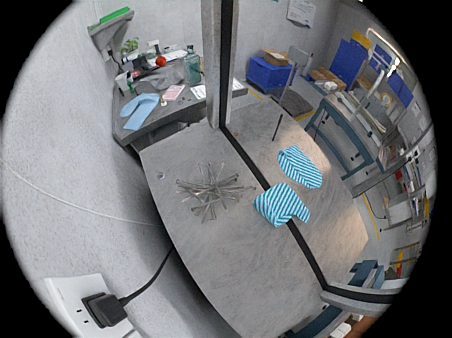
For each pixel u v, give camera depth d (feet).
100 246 0.495
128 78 1.903
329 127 4.903
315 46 5.098
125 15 0.761
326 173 1.237
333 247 0.893
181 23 2.566
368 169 3.987
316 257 0.877
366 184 2.848
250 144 1.372
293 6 2.328
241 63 5.108
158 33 2.559
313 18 2.884
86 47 0.674
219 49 0.694
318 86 3.050
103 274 0.380
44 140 0.280
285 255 0.920
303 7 2.265
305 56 2.601
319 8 2.017
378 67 2.041
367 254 2.349
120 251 0.644
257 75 5.017
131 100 1.761
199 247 0.969
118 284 0.425
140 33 2.247
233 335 0.881
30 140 0.165
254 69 4.948
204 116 2.772
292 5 2.277
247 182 1.201
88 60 0.807
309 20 3.078
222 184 1.078
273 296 0.756
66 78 0.439
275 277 0.839
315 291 0.711
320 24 3.260
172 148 1.350
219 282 0.842
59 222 0.283
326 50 5.541
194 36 3.209
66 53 0.316
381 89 3.112
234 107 5.092
